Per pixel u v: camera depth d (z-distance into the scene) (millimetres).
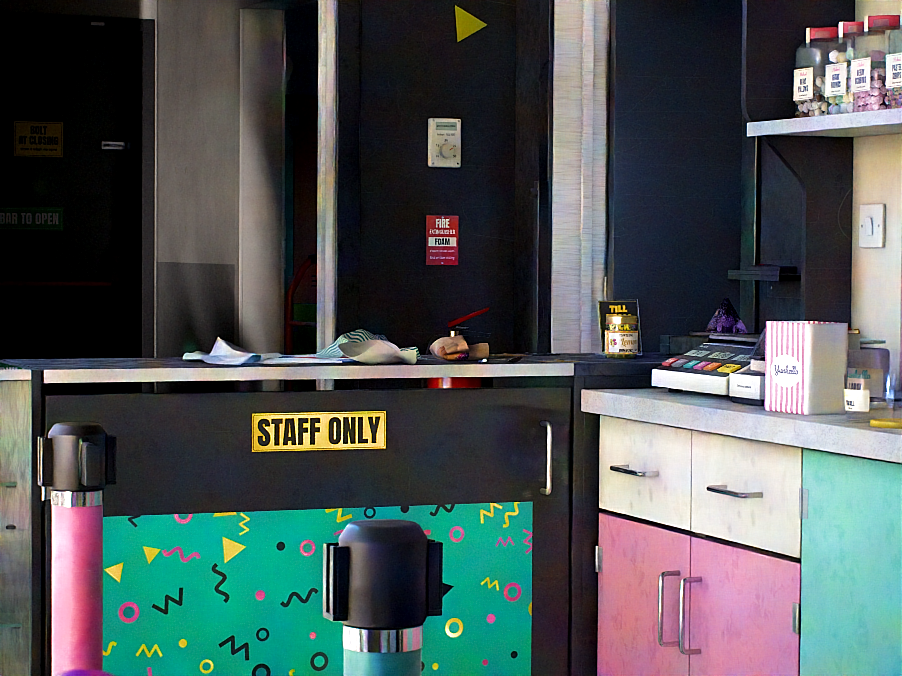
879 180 4606
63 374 4156
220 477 4277
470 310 6321
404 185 6238
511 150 6346
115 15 9913
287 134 9711
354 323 6187
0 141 9980
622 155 6130
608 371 4545
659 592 4205
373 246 6213
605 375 4543
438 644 4446
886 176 4582
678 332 6204
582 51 6124
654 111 6155
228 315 8985
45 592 4169
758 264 4979
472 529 4462
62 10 9830
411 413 4408
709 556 4111
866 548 3626
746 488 3984
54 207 10073
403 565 1864
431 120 6234
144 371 4209
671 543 4249
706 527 4121
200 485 4264
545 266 4846
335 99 6158
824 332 3874
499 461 4477
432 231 6270
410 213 6247
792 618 3839
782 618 3872
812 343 3862
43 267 10068
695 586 4162
